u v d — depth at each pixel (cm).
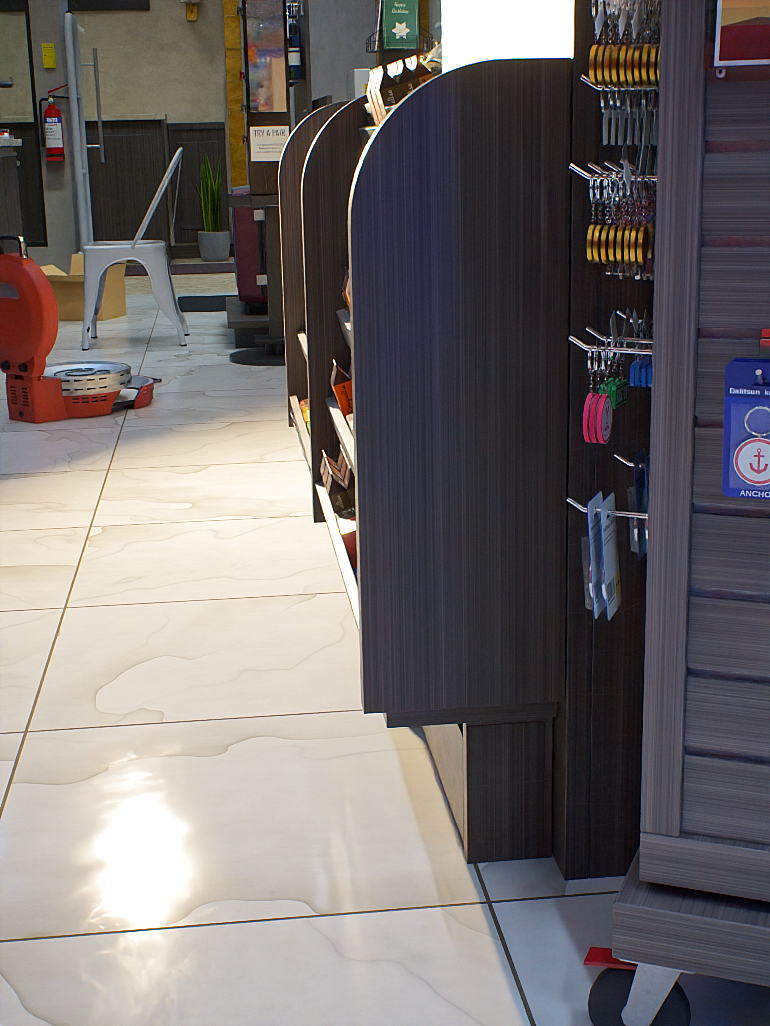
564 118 153.2
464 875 177.9
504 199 154.6
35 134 816.5
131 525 342.7
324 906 171.4
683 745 131.0
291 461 406.4
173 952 162.4
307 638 263.0
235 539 328.8
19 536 335.3
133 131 1026.6
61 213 823.1
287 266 324.6
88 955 162.2
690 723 130.6
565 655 169.4
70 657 256.0
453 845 185.4
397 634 165.5
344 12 1068.3
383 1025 148.3
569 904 170.7
